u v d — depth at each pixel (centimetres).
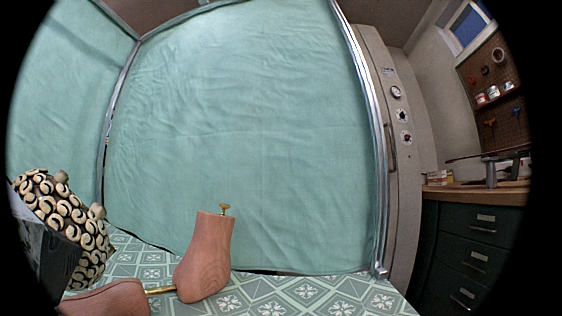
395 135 59.0
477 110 37.3
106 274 12.4
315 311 13.7
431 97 85.7
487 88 27.3
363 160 25.6
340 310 12.9
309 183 26.9
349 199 24.4
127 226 33.5
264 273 99.0
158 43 44.9
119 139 38.2
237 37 35.8
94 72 31.0
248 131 30.3
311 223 25.5
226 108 31.7
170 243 29.0
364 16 86.0
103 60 33.5
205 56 36.4
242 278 22.7
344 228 23.6
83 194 29.8
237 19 38.1
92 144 34.8
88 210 6.3
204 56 36.4
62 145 22.4
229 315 13.1
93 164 35.1
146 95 40.1
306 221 25.9
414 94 99.3
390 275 47.4
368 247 23.0
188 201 30.2
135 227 32.8
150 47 45.5
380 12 76.3
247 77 32.3
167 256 26.1
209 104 33.6
